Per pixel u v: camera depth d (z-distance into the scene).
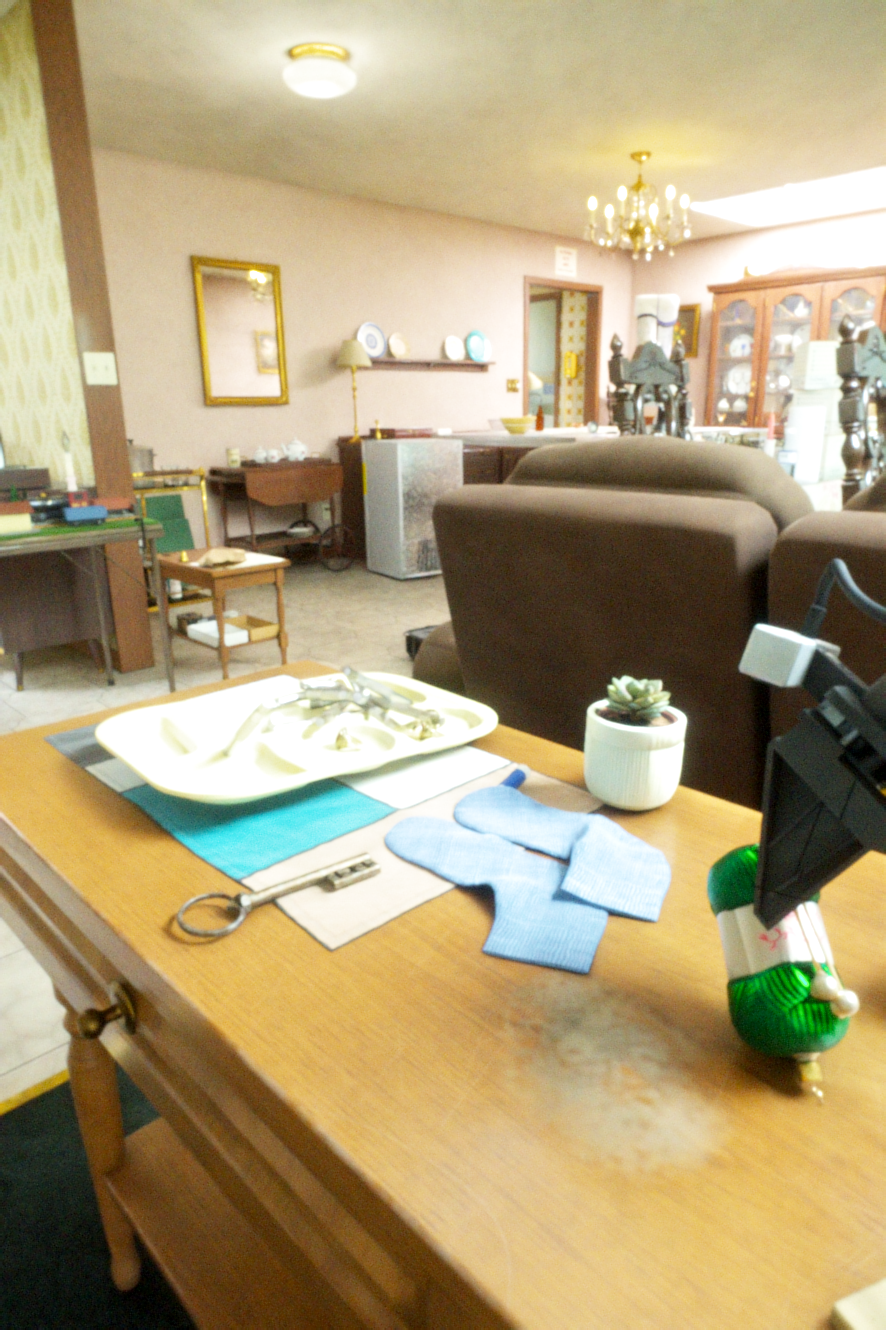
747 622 1.012
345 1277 0.460
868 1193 0.366
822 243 6.786
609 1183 0.372
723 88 3.923
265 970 0.517
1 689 3.432
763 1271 0.334
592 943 0.533
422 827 0.675
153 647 4.007
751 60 3.605
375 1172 0.379
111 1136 1.006
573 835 0.663
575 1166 0.381
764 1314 0.318
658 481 1.156
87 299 3.208
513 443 5.465
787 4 3.101
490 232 6.729
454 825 0.681
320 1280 0.474
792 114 4.293
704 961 0.519
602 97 4.016
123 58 3.491
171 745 0.814
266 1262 0.905
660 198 6.020
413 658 3.701
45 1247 1.139
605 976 0.507
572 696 1.252
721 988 0.495
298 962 0.524
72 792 0.762
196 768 0.750
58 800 0.747
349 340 5.836
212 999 0.492
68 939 0.703
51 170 3.087
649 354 2.327
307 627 4.331
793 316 6.733
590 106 4.135
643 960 0.521
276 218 5.465
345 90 3.546
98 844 0.670
